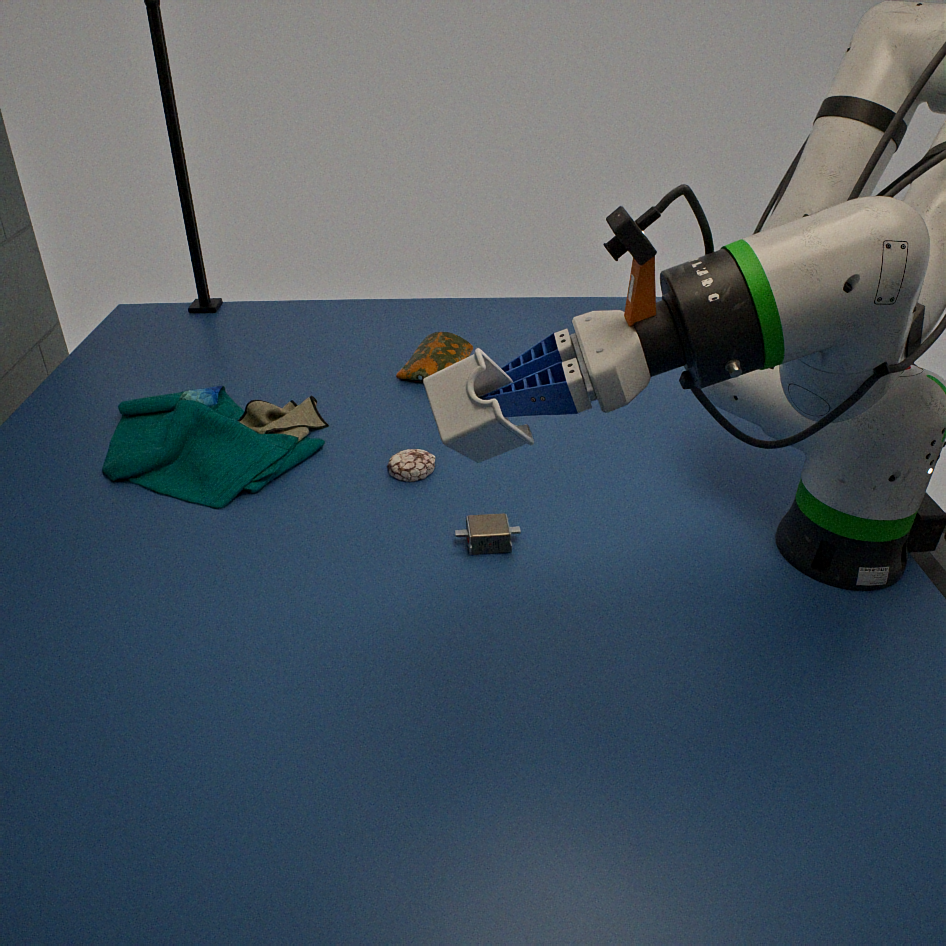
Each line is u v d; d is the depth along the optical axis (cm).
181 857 60.2
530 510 101.2
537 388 59.9
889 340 59.0
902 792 65.4
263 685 75.6
